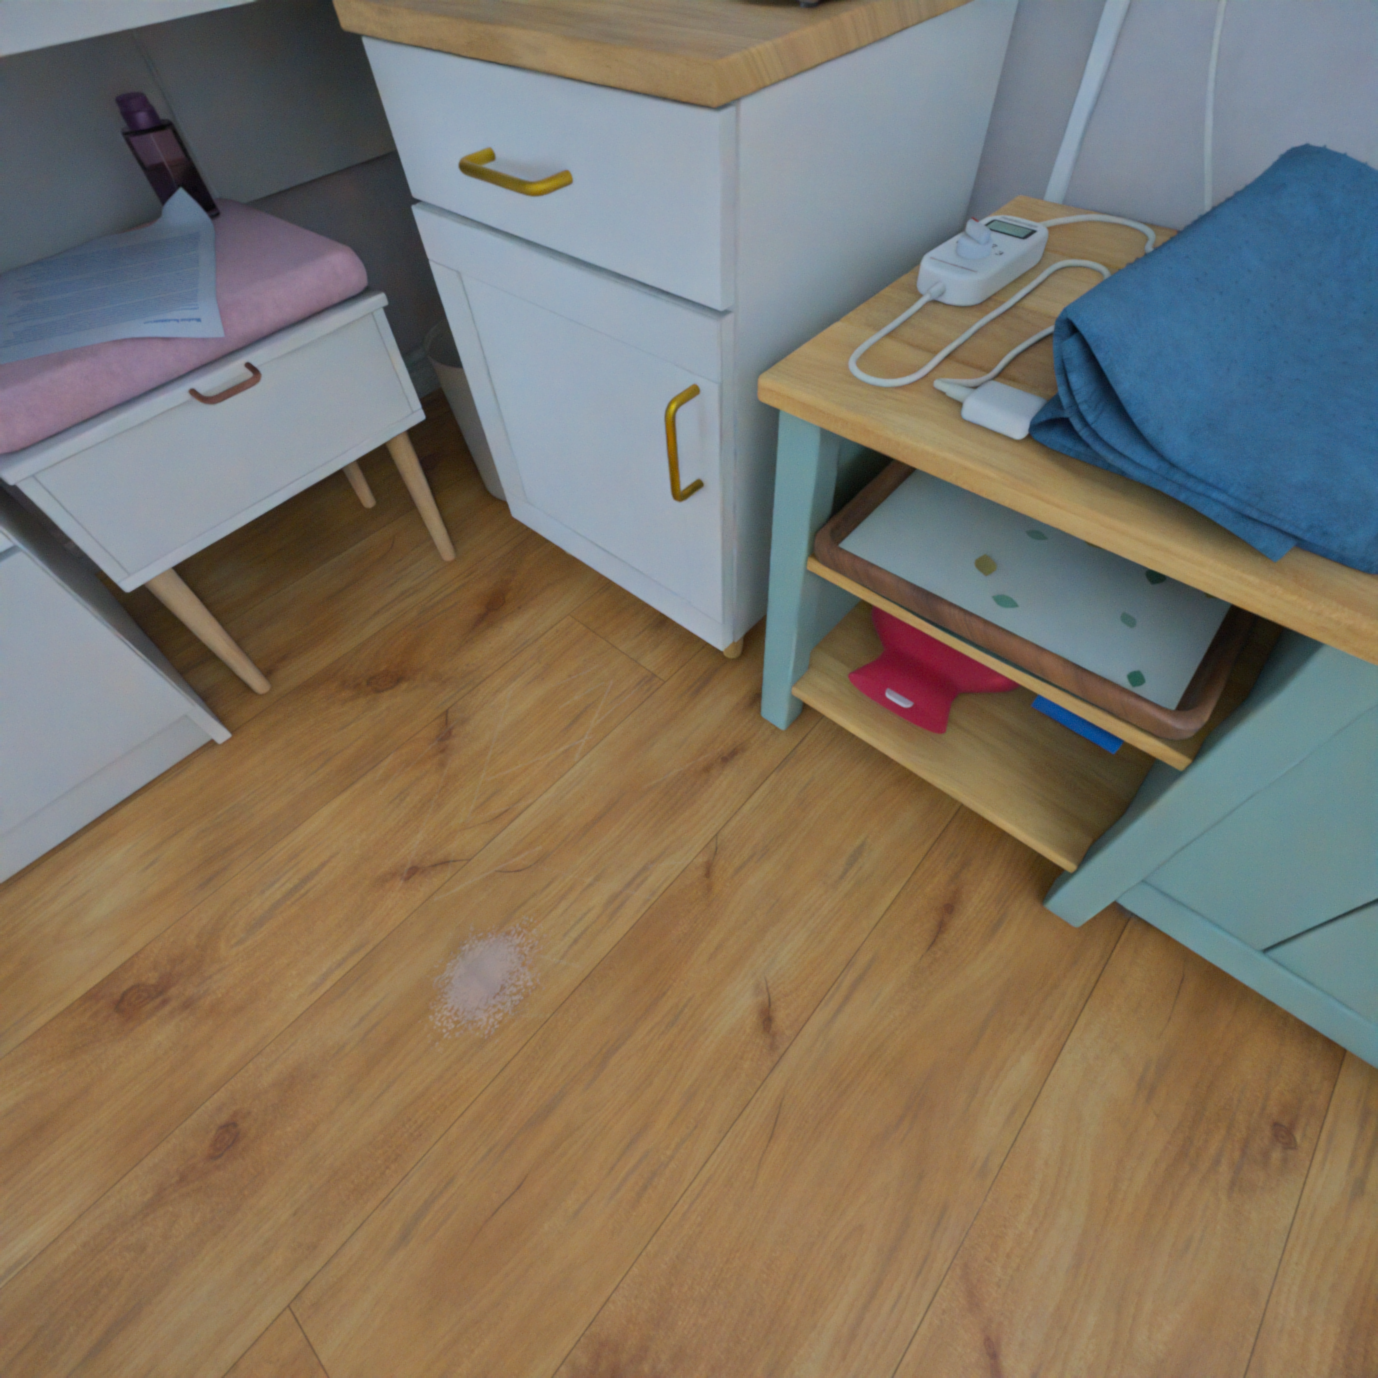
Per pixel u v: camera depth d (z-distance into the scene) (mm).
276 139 952
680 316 540
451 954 728
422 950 733
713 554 718
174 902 778
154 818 843
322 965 728
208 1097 660
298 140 970
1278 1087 624
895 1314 546
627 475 743
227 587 1081
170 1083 668
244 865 800
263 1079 667
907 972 697
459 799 838
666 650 963
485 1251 581
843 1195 593
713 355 542
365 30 565
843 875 760
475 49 501
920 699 725
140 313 657
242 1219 602
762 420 633
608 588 1040
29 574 637
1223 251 435
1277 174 479
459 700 928
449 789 847
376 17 547
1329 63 516
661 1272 568
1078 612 514
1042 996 678
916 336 529
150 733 801
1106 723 522
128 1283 580
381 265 1193
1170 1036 652
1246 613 488
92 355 619
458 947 733
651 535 788
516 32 468
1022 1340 534
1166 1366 522
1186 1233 567
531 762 865
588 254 572
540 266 615
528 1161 618
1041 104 643
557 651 971
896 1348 535
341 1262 582
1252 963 584
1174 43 562
